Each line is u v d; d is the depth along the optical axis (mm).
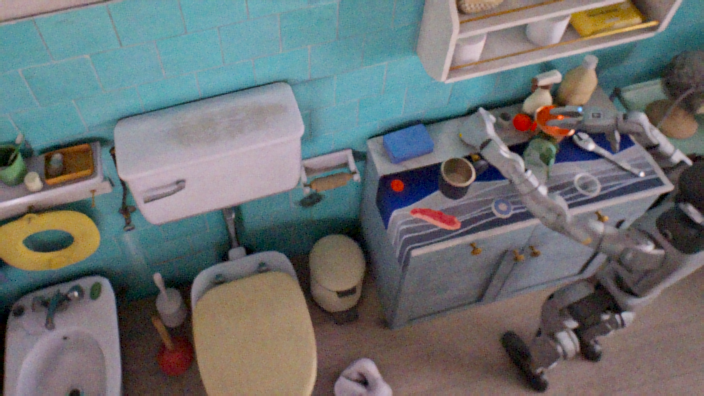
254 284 2212
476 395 2377
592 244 1593
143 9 1457
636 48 2128
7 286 2264
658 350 2453
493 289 2379
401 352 2475
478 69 1732
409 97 2018
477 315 2547
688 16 2057
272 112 1707
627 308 1840
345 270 2381
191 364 2481
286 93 1748
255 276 2232
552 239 2149
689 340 2473
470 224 1926
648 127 1827
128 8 1444
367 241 2512
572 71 2028
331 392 2400
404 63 1873
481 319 2537
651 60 2210
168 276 2544
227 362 2064
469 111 2174
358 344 2498
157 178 1665
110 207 2056
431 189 2001
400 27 1742
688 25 2098
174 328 2565
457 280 2231
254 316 2147
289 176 1834
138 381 2454
